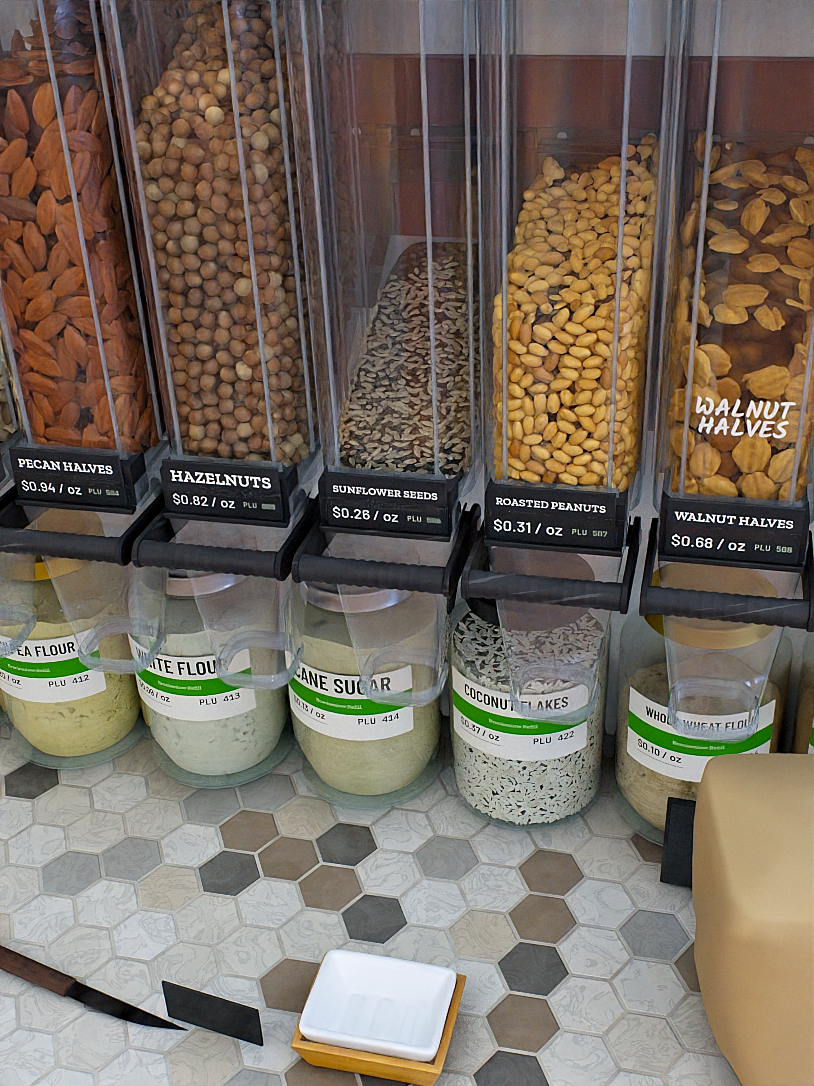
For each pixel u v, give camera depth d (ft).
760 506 2.923
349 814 4.373
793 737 4.080
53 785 4.552
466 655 4.014
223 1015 3.604
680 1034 3.595
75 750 4.617
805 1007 2.893
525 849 4.206
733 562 3.000
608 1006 3.682
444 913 3.993
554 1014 3.666
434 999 3.614
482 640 4.182
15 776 4.599
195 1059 3.587
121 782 4.551
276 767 4.586
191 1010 3.649
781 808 3.060
